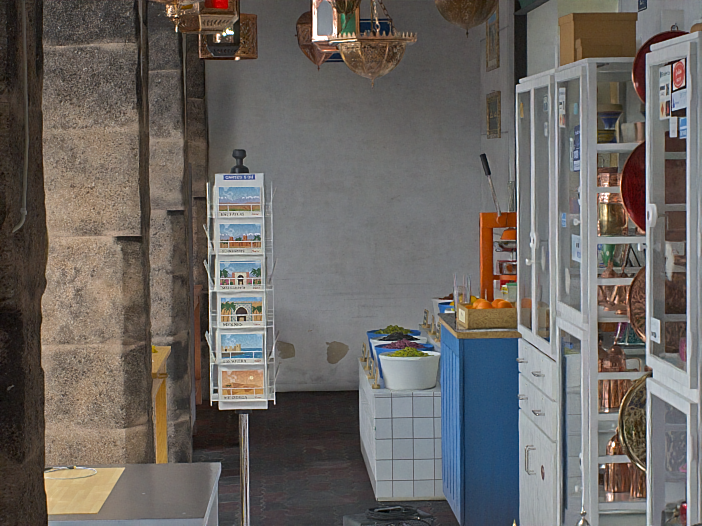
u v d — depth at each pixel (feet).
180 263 29.365
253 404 20.236
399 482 27.556
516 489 24.882
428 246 40.634
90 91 19.305
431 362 27.801
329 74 40.296
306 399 39.331
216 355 20.219
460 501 24.688
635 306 18.704
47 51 19.182
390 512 21.813
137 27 19.232
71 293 19.488
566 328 19.953
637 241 18.860
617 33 20.974
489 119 38.606
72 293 19.487
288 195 40.415
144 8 20.435
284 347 40.610
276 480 29.508
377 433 27.495
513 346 24.760
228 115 40.244
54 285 19.491
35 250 10.661
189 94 38.501
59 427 19.566
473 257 40.698
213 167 40.298
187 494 14.296
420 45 40.353
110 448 19.616
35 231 10.682
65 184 19.418
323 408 37.889
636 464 18.744
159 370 21.741
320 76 40.289
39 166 10.998
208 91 40.191
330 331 40.645
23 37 10.099
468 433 24.803
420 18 40.317
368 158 40.450
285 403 38.732
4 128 9.763
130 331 19.619
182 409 29.490
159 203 29.130
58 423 19.572
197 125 38.695
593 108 18.751
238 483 29.316
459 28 40.372
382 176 40.490
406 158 40.491
